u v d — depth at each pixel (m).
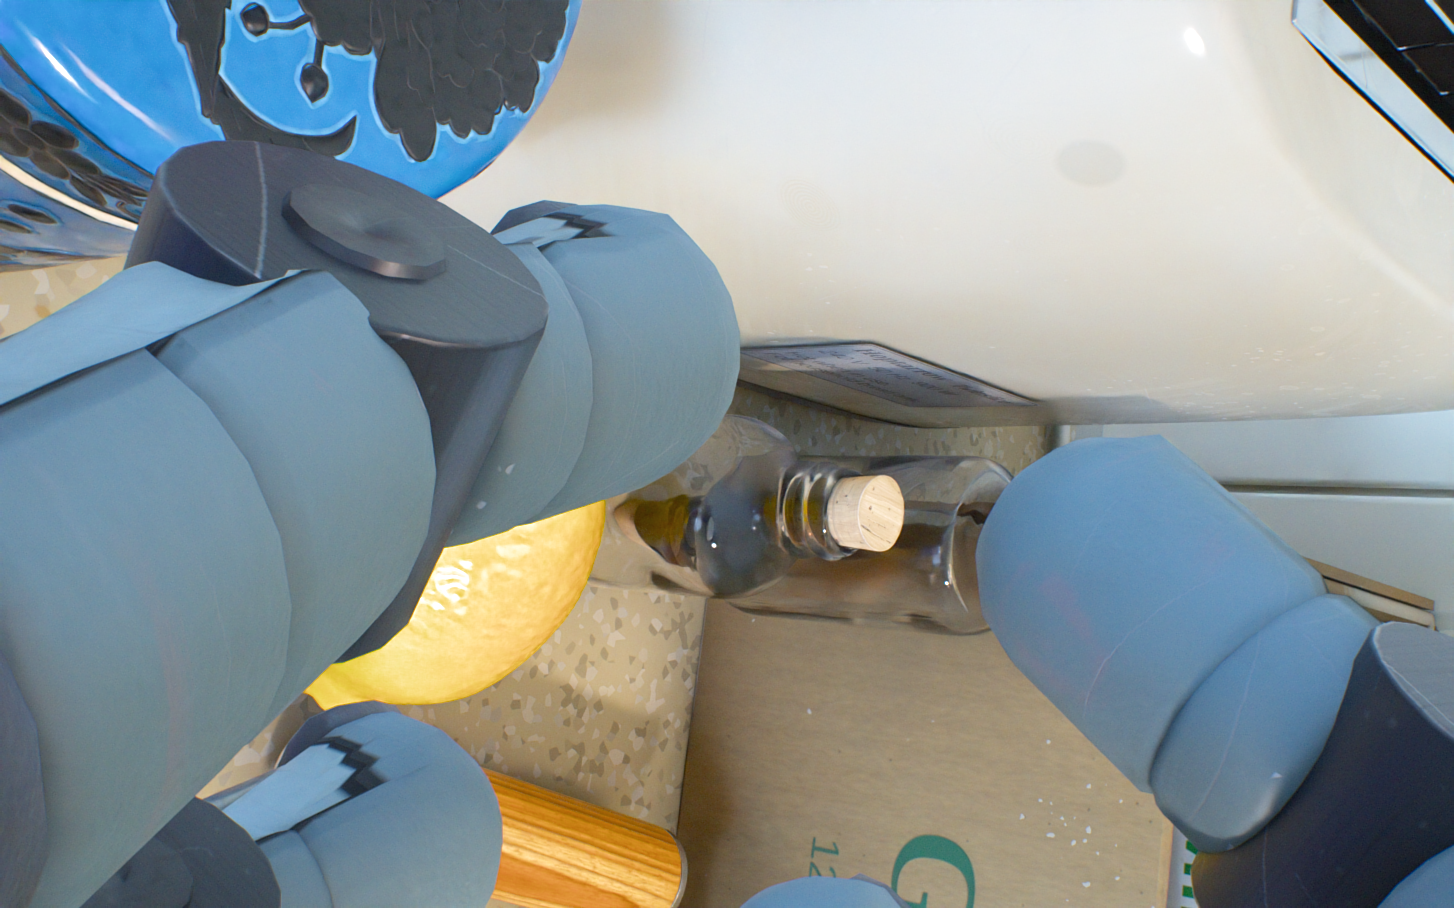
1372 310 0.294
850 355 0.359
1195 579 0.082
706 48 0.262
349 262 0.061
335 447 0.052
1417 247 0.281
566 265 0.073
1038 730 0.358
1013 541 0.088
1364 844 0.073
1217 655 0.080
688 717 0.423
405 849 0.092
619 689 0.403
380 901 0.089
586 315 0.073
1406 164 0.276
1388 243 0.270
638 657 0.409
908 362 0.360
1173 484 0.086
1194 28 0.223
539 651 0.383
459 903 0.096
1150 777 0.084
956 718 0.372
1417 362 0.328
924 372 0.371
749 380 0.412
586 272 0.073
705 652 0.424
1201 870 0.081
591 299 0.073
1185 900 0.386
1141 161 0.240
